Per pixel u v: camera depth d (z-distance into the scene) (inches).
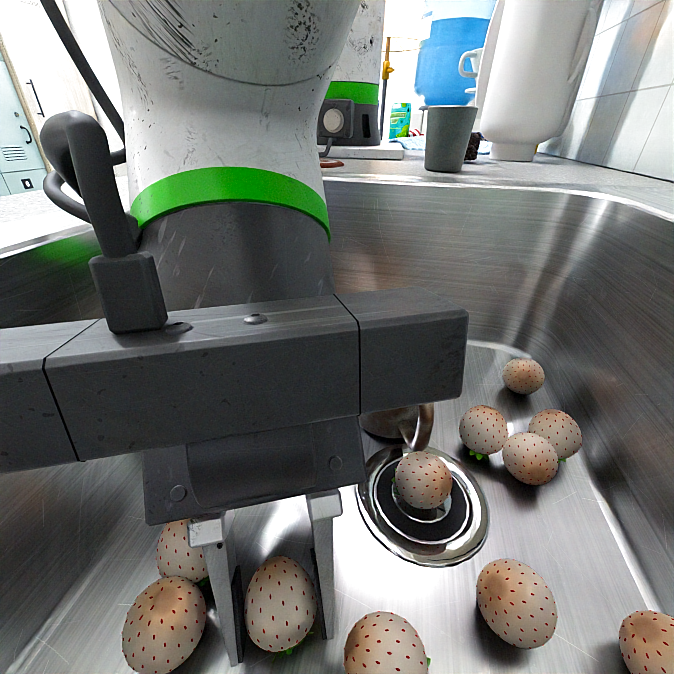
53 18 6.89
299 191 6.24
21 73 82.82
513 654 6.60
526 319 14.81
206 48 4.66
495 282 14.66
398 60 81.81
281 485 5.22
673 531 7.30
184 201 5.52
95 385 2.81
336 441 5.96
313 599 6.47
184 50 4.74
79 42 94.73
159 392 2.95
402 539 8.34
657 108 17.31
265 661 6.44
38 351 2.87
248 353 2.99
